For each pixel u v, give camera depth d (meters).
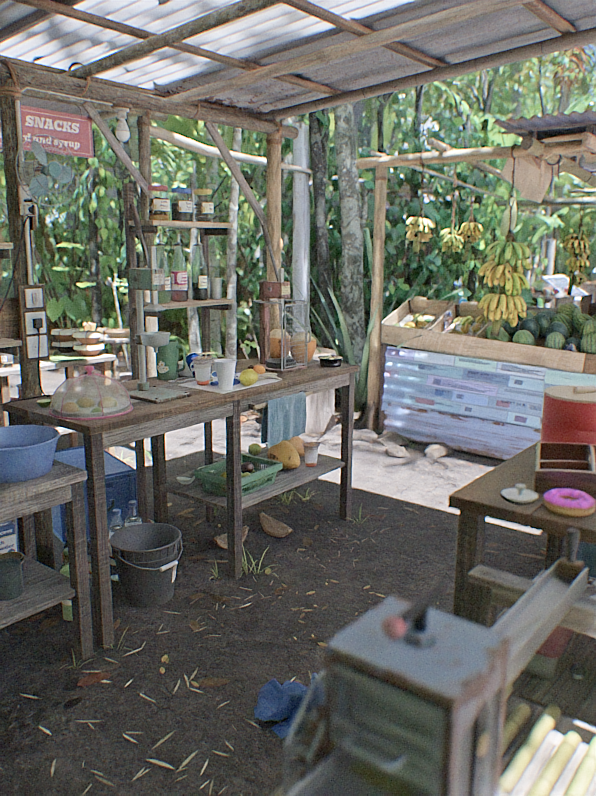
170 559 2.825
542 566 3.228
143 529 3.005
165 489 3.286
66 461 3.699
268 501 4.027
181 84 3.271
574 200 6.462
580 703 1.539
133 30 2.513
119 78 3.164
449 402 5.088
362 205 6.043
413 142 7.116
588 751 1.231
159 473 3.296
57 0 2.290
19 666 2.433
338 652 0.797
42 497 2.251
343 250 6.122
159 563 2.785
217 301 3.297
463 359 4.998
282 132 3.793
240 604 2.861
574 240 5.326
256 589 2.992
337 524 3.700
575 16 2.706
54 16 2.424
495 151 4.585
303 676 2.388
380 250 5.265
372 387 5.505
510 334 5.007
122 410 2.515
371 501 4.038
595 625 1.227
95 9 2.390
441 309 5.627
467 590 1.608
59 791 1.878
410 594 2.958
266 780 1.922
